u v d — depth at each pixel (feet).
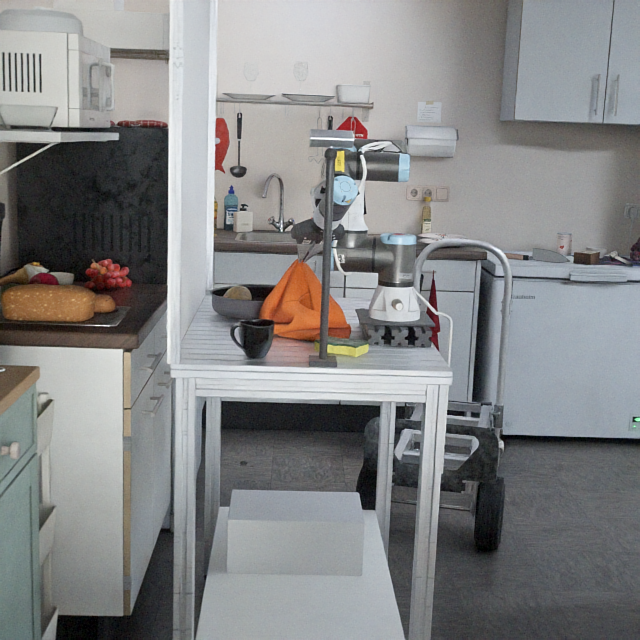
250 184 16.143
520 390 14.829
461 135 16.069
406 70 15.847
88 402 7.856
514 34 15.131
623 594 10.050
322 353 6.779
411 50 15.788
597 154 16.180
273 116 15.939
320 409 15.099
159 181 10.183
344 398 6.775
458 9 15.682
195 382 6.723
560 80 14.876
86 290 8.004
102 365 7.800
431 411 6.814
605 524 11.886
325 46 15.745
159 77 15.778
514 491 12.889
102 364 7.799
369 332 7.459
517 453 14.464
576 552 11.039
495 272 14.432
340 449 14.337
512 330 14.645
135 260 10.337
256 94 14.864
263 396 6.753
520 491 12.897
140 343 7.854
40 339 7.748
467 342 14.773
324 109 15.936
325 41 15.730
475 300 14.657
